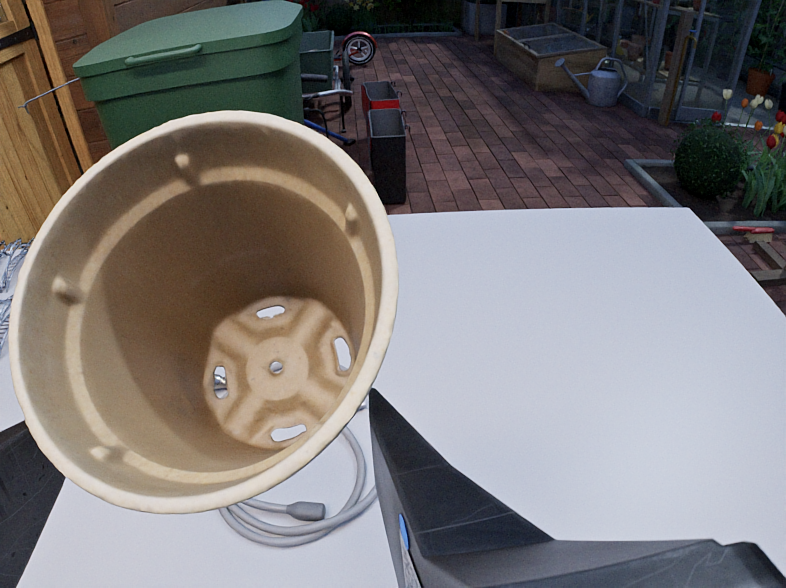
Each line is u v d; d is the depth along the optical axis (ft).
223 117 0.361
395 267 0.306
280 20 2.804
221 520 1.147
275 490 1.217
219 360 0.576
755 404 1.342
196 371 0.550
